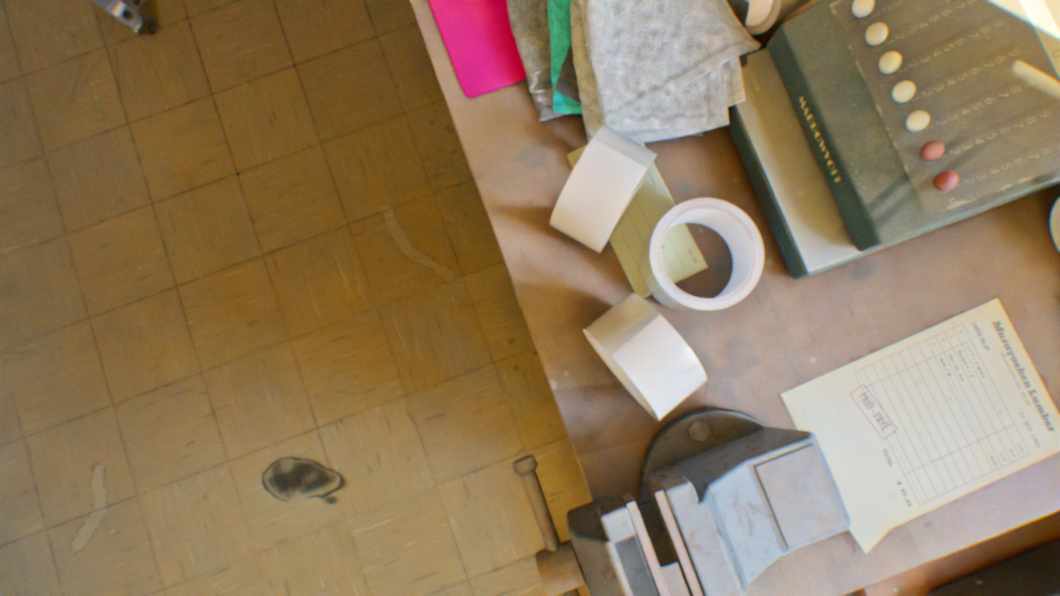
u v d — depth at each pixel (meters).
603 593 0.370
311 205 1.397
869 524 0.464
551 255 0.502
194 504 1.316
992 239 0.499
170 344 1.360
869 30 0.394
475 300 1.364
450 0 0.529
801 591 0.466
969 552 0.620
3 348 1.364
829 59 0.427
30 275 1.385
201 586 1.294
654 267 0.450
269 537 1.305
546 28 0.507
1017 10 0.373
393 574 1.292
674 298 0.447
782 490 0.395
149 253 1.387
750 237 0.453
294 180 1.405
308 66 1.440
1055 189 0.503
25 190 1.410
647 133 0.499
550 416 1.329
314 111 1.426
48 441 1.337
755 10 0.511
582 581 0.413
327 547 1.301
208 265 1.382
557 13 0.489
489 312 1.360
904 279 0.495
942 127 0.396
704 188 0.507
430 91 1.428
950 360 0.486
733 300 0.447
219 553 1.302
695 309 0.451
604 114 0.474
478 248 1.379
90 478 1.325
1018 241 0.498
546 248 0.503
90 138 1.424
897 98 0.390
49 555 1.306
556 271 0.500
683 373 0.402
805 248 0.462
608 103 0.467
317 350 1.354
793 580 0.467
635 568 0.348
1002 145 0.381
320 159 1.410
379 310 1.364
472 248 1.379
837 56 0.425
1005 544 0.620
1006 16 0.375
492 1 0.529
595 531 0.374
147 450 1.331
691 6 0.469
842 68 0.424
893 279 0.496
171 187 1.407
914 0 0.399
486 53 0.523
